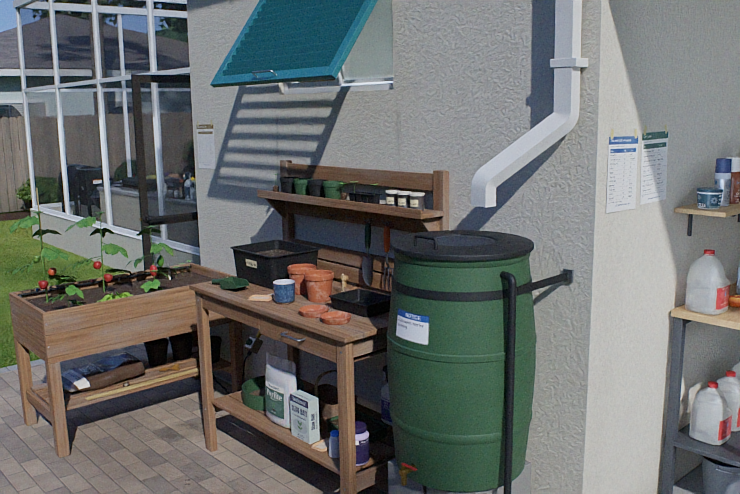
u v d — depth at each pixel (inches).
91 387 159.78
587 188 104.14
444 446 101.34
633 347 116.58
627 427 118.81
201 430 161.98
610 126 103.72
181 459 148.28
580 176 104.73
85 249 357.61
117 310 153.70
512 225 115.06
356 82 141.76
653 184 114.17
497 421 100.54
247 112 166.97
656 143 113.32
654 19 108.61
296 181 145.28
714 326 137.71
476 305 97.40
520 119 111.19
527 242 104.23
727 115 130.17
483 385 98.70
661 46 110.97
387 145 133.88
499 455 102.25
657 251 118.01
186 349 180.00
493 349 98.29
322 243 152.41
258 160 166.17
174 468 144.47
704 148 125.28
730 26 126.89
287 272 142.52
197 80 182.01
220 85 145.41
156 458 148.77
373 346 117.54
